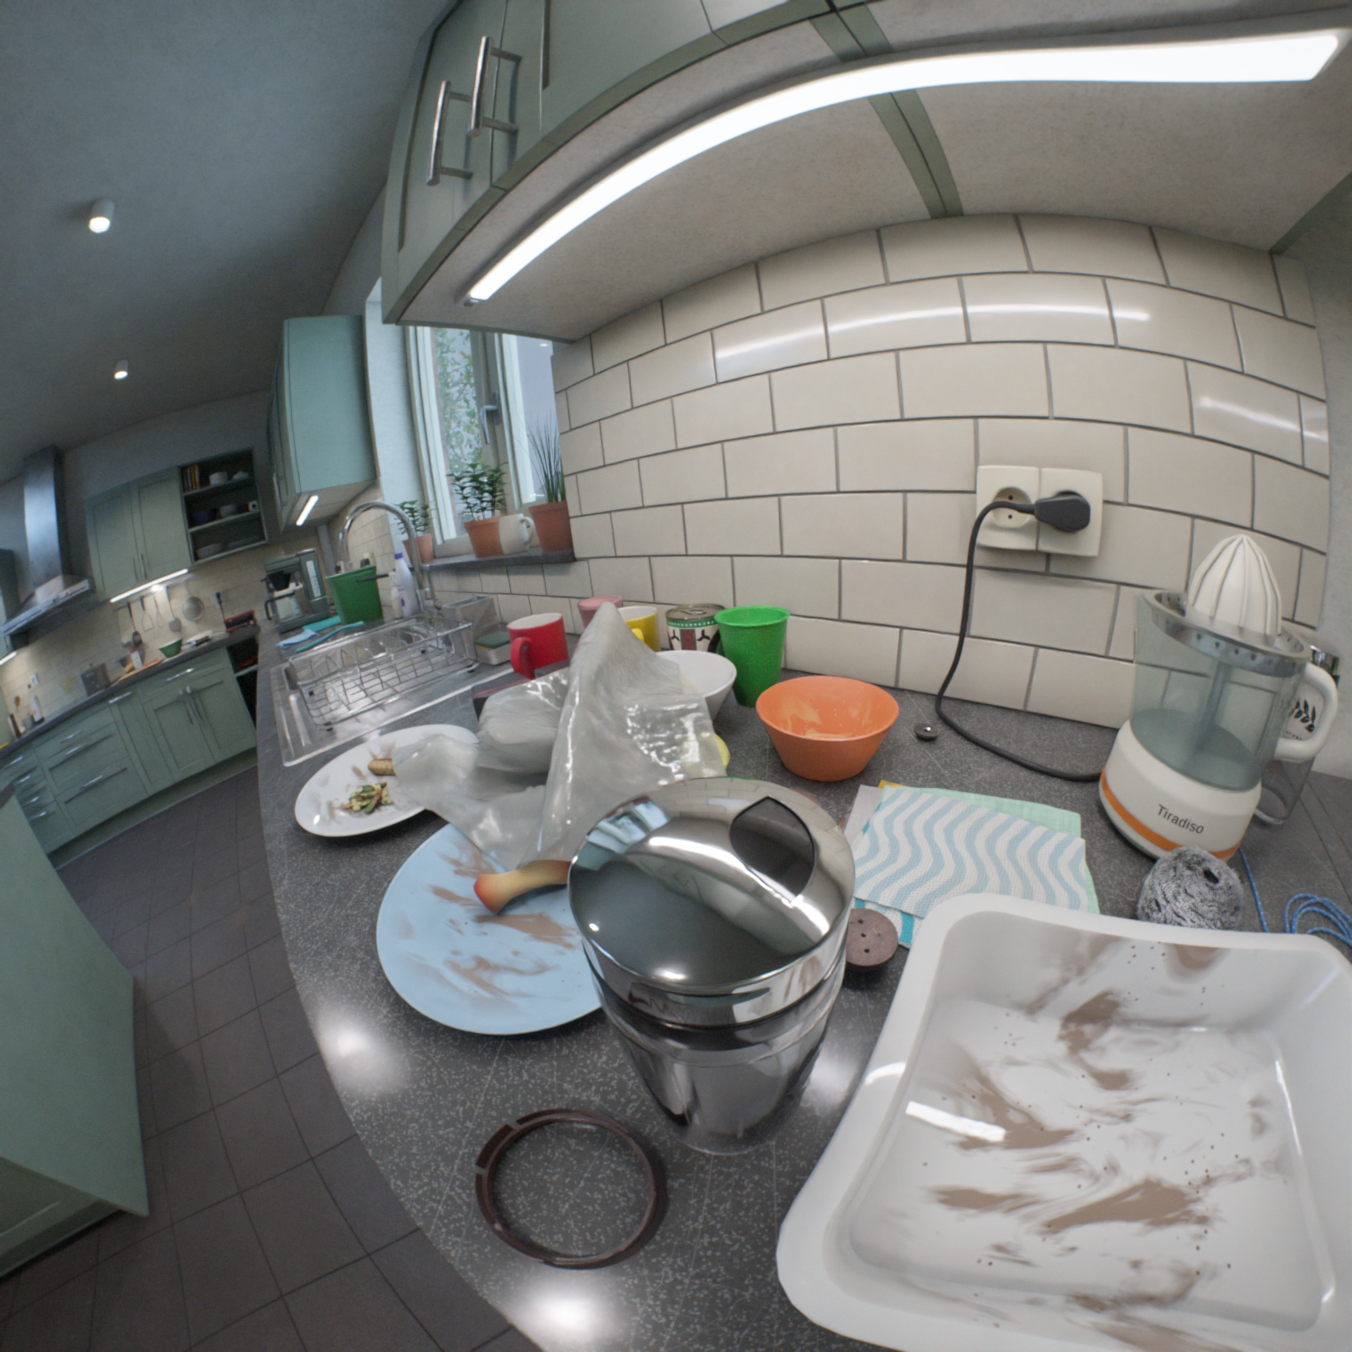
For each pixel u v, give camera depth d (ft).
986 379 1.055
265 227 2.340
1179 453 0.718
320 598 5.607
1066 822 0.758
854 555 1.584
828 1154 0.269
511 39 0.388
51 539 2.945
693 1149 0.400
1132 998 0.350
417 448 4.879
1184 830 0.542
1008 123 0.323
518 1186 0.336
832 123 0.532
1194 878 0.417
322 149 1.617
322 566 9.439
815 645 1.827
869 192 0.818
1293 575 0.494
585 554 2.566
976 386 1.086
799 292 1.297
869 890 0.769
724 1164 0.375
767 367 1.504
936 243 0.930
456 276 1.148
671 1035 0.228
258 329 4.601
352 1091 0.424
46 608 2.945
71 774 3.508
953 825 0.852
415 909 0.794
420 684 2.197
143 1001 1.856
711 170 0.778
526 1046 0.559
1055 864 0.678
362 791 1.238
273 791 1.302
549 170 0.705
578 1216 0.301
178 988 2.318
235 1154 0.998
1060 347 0.855
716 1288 0.194
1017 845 0.752
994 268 0.860
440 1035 0.562
